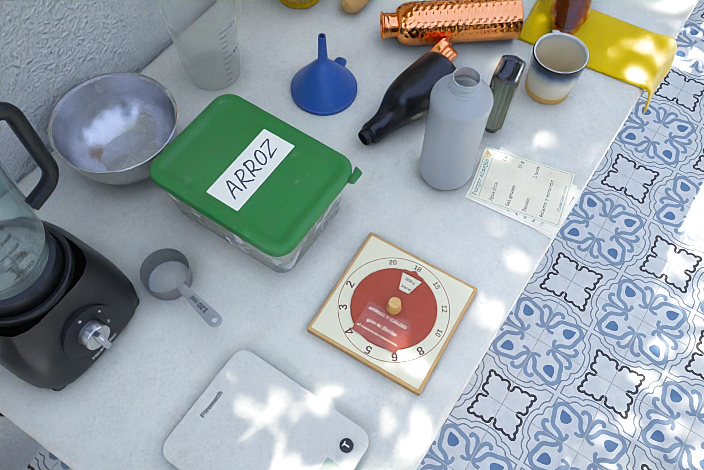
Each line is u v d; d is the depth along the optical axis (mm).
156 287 969
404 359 909
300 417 864
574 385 1660
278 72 1166
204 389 899
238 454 842
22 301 775
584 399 1644
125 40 1119
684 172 1967
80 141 1058
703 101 2094
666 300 1772
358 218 1028
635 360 1693
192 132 967
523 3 1251
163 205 1035
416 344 919
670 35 1215
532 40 1203
